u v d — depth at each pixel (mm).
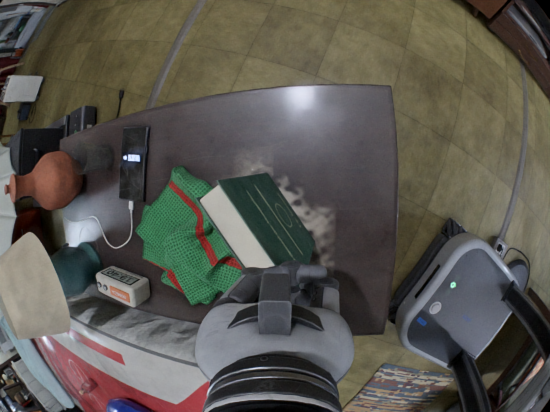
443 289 744
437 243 874
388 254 449
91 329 532
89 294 649
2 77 1332
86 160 571
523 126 743
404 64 887
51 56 1339
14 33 1434
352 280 470
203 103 481
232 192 286
